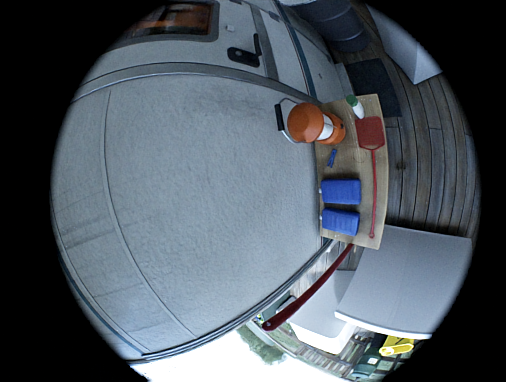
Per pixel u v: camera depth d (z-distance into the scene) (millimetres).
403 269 536
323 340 665
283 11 378
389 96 638
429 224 610
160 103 199
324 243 739
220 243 330
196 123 263
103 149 131
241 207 363
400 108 612
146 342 144
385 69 535
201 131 274
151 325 180
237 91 315
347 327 676
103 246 138
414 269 474
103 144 129
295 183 504
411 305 321
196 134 267
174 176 248
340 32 448
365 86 757
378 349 625
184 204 267
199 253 293
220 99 289
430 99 339
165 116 214
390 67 488
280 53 397
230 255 350
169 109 216
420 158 612
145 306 185
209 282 310
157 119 204
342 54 739
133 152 183
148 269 209
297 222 534
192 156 269
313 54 584
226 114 307
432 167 534
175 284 249
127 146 171
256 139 375
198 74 235
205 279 303
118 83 110
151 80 166
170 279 242
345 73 828
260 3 258
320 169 557
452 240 319
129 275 174
